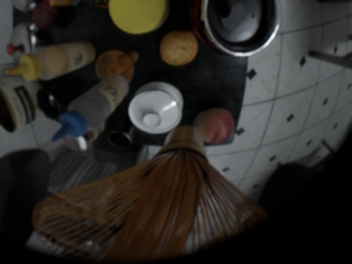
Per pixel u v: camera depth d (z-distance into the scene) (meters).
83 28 0.387
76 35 0.393
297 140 0.346
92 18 0.381
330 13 0.441
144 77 0.321
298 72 0.527
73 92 0.380
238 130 0.630
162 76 0.308
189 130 0.077
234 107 0.237
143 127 0.247
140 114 0.247
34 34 0.402
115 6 0.250
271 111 0.560
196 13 0.138
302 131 0.353
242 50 0.103
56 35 0.417
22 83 0.363
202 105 0.266
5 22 0.474
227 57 0.264
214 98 0.259
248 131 0.596
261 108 0.601
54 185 0.248
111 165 0.387
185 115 0.275
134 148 0.658
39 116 0.353
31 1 0.420
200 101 0.270
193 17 0.146
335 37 0.388
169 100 0.239
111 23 0.362
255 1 0.114
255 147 0.527
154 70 0.315
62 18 0.415
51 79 0.411
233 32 0.120
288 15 0.623
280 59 0.611
